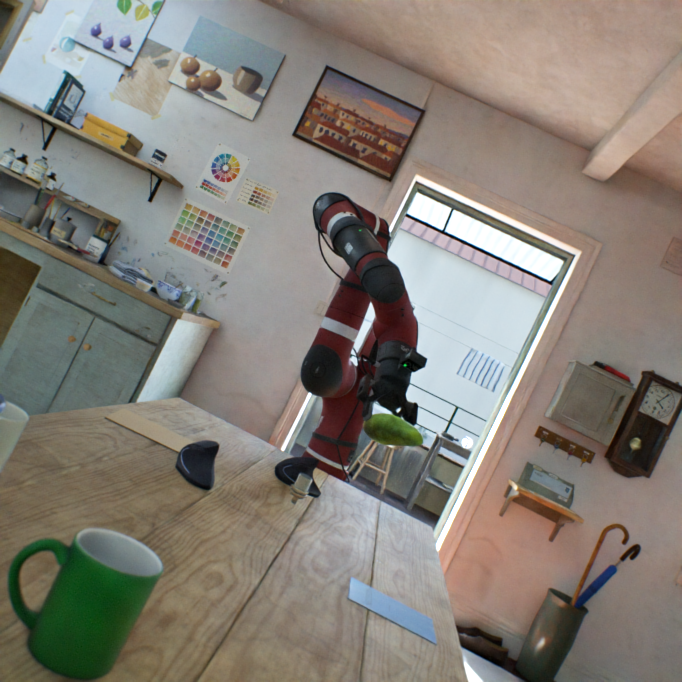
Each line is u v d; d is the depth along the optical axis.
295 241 4.003
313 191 4.014
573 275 3.882
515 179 3.948
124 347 3.286
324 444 2.060
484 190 3.927
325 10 3.810
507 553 3.824
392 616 1.083
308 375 1.925
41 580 0.699
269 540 1.158
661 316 3.852
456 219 5.128
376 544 1.472
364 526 1.571
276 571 1.035
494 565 3.825
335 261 3.982
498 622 3.790
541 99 3.611
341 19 3.822
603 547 3.796
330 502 1.640
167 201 4.063
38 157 4.127
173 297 3.521
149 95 4.108
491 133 3.972
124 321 3.294
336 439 2.048
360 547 1.385
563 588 3.795
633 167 3.864
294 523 1.326
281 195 4.024
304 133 4.008
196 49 4.086
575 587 3.792
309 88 4.053
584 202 3.916
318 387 1.923
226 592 0.880
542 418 3.857
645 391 3.726
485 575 3.824
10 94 3.925
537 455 3.847
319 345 1.921
